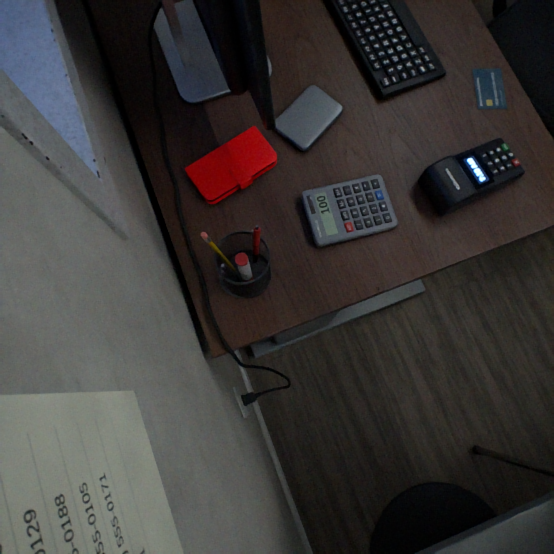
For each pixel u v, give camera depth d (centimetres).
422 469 134.1
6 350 17.5
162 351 43.6
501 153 73.9
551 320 144.9
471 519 129.7
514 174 73.0
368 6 81.4
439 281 147.7
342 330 143.6
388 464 134.3
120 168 59.1
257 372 140.3
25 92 44.3
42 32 45.9
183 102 78.5
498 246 72.8
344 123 77.8
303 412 137.6
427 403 138.5
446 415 137.7
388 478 133.4
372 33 80.2
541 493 132.8
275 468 125.4
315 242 71.4
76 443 20.0
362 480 133.2
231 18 50.9
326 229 71.2
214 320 68.1
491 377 140.5
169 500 29.6
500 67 80.7
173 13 67.6
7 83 26.6
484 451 129.1
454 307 145.7
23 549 14.2
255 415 126.0
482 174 71.6
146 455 28.2
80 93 47.3
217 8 48.6
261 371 140.4
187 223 73.2
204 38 80.3
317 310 70.0
